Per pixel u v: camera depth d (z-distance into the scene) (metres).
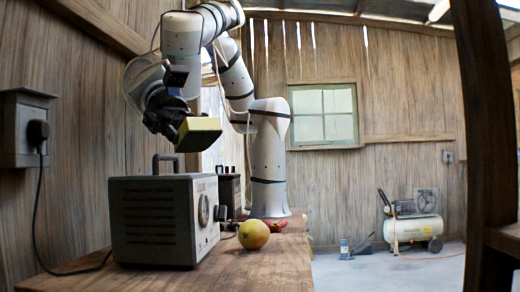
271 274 0.662
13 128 0.569
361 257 3.665
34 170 0.708
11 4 0.608
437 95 3.914
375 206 3.951
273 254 0.816
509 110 0.331
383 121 3.970
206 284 0.611
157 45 1.504
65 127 0.837
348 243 3.966
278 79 4.096
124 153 1.178
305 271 0.669
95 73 0.989
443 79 3.911
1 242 0.581
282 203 1.398
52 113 0.782
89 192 0.942
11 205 0.623
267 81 4.107
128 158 1.207
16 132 0.570
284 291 0.564
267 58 4.116
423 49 3.944
